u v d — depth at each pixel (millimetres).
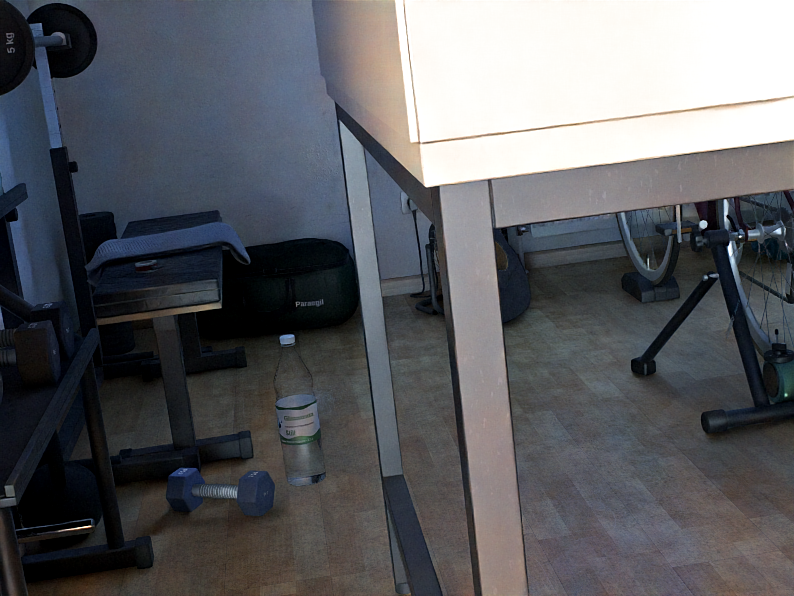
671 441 2664
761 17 817
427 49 797
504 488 885
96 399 2261
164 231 3380
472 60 801
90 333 2221
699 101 824
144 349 3983
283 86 4154
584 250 4518
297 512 2514
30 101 3821
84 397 2254
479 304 854
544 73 809
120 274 2826
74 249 3565
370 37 1001
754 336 3068
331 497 2572
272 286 3905
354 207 1956
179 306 2665
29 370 1927
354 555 2283
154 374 3602
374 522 2420
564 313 3827
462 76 803
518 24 800
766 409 2685
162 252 3004
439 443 2816
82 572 2318
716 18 814
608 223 4399
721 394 2925
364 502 2525
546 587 2074
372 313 1996
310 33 4127
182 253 3005
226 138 4170
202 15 4076
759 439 2618
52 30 3493
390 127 998
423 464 2698
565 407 2961
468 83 804
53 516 2428
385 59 904
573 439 2744
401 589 2107
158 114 4128
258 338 3955
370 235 1968
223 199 4212
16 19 2496
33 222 3615
